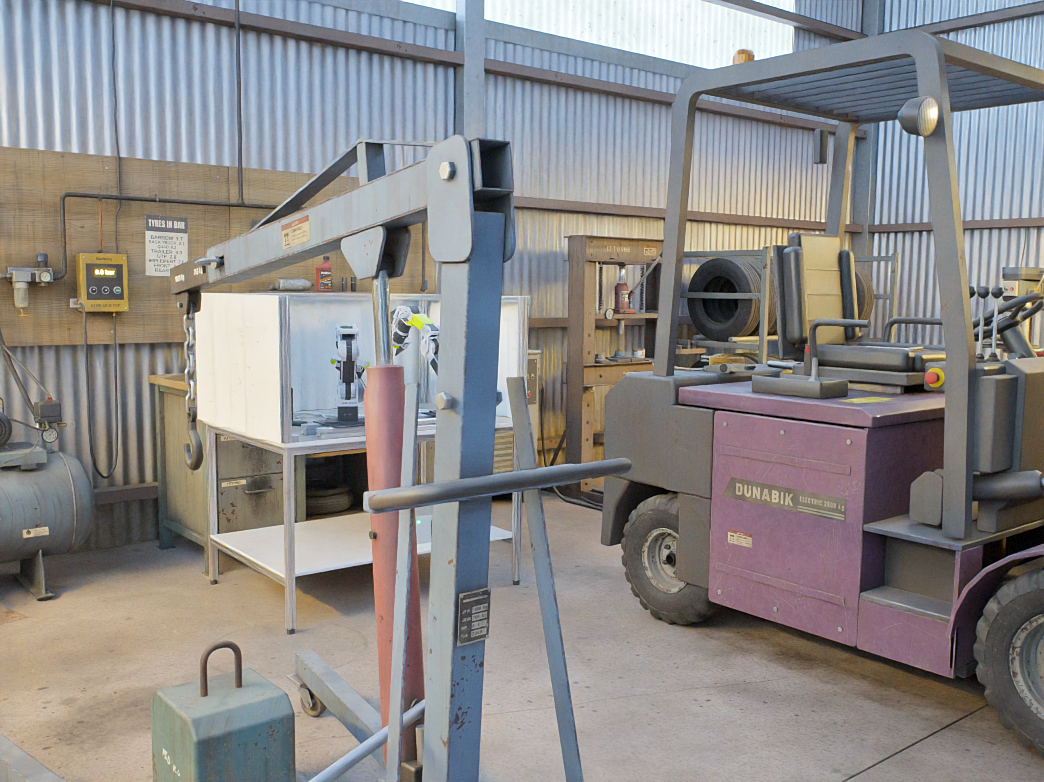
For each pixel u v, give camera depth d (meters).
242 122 5.332
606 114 6.989
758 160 8.101
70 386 4.902
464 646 1.671
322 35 5.469
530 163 6.598
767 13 7.833
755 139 8.038
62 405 4.900
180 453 4.885
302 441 3.817
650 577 4.088
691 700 3.292
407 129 5.995
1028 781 2.773
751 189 8.078
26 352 4.775
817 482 3.383
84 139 4.853
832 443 3.329
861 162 8.900
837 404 3.325
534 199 6.517
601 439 7.101
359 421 3.982
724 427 3.676
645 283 7.393
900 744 2.990
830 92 3.787
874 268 8.983
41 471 4.244
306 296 4.656
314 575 4.652
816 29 8.280
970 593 2.998
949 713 3.213
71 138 4.817
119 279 4.803
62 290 4.726
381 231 1.756
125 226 4.882
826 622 3.389
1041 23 7.773
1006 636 2.922
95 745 2.926
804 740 3.009
